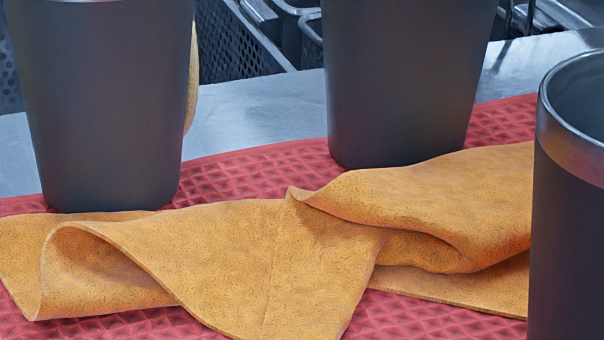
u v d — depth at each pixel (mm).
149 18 508
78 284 498
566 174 385
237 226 530
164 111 539
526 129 628
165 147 551
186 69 544
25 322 504
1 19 1012
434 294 510
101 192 551
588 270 394
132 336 495
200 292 504
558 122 382
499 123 634
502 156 564
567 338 415
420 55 544
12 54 1030
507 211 521
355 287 502
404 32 538
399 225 512
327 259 514
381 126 570
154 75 525
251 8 901
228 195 582
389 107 562
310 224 532
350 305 495
